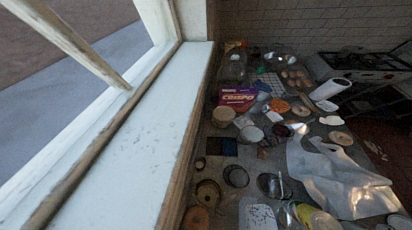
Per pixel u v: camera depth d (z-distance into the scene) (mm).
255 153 501
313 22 954
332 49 1073
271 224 356
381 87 1508
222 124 528
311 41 1092
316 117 603
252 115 632
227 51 1041
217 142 540
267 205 376
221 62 982
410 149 1232
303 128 528
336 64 1044
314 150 497
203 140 553
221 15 987
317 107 628
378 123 1445
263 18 970
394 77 927
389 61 1023
